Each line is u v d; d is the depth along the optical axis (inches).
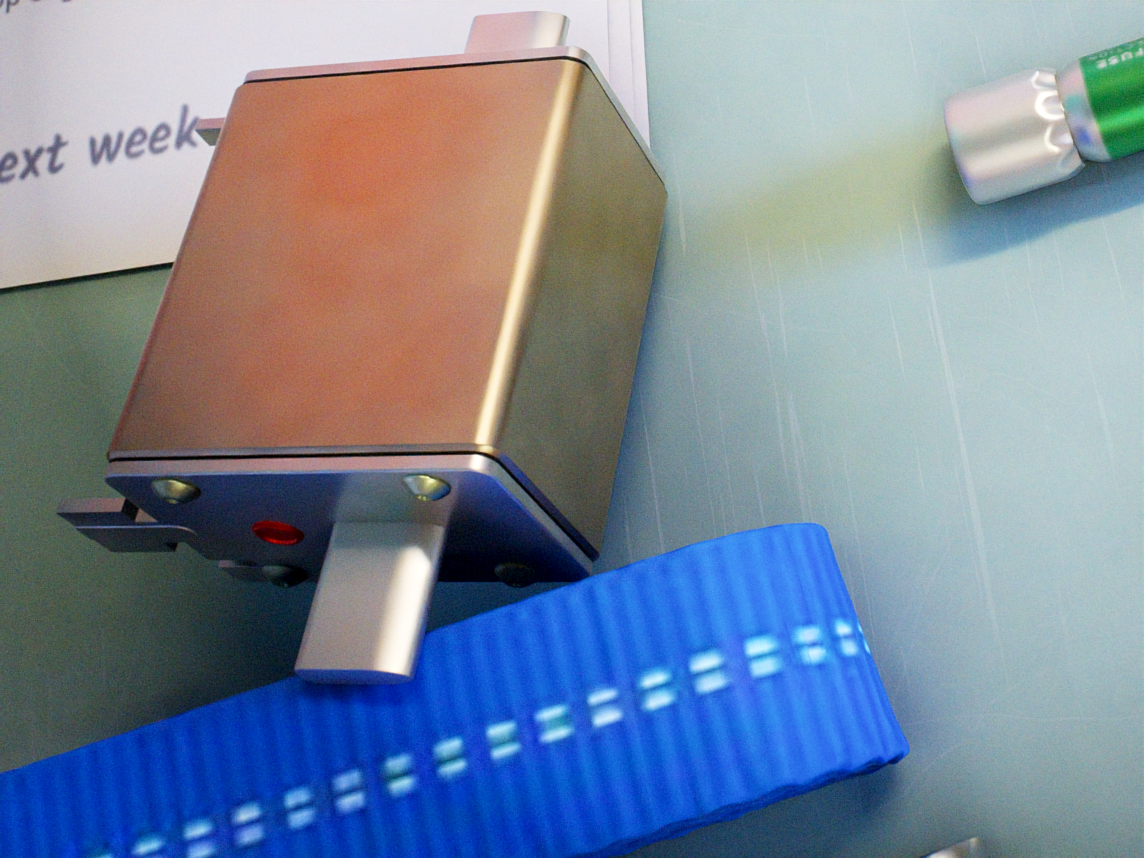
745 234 9.20
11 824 7.66
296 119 8.57
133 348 9.93
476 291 7.76
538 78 8.34
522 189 8.01
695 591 7.64
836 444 8.79
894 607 8.51
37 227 10.25
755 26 9.50
